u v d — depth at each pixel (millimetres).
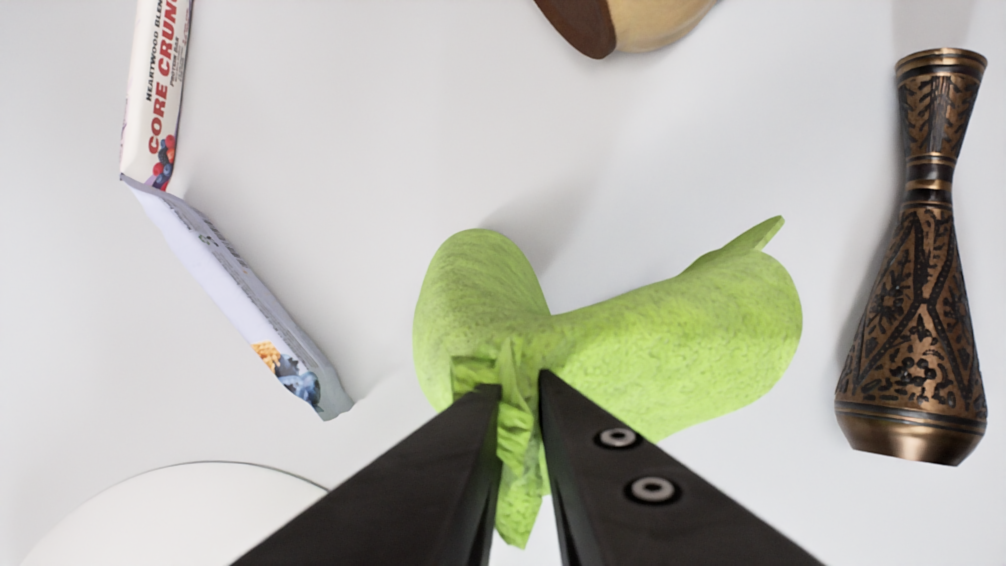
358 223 427
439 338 157
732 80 419
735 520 71
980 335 401
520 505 114
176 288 431
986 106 409
